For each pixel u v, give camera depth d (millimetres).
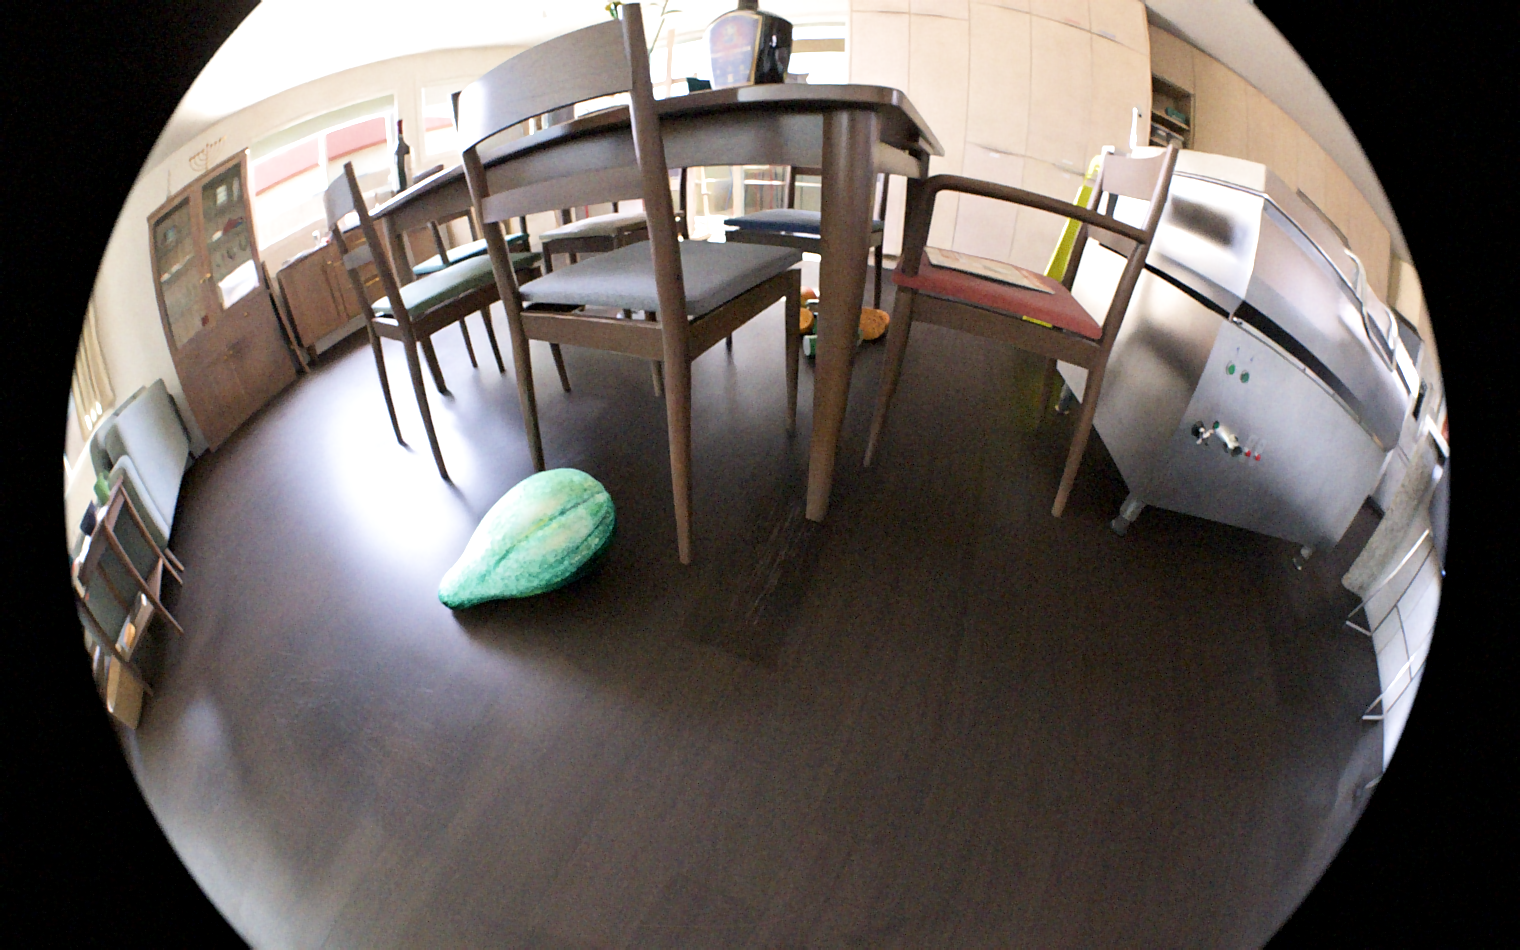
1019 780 455
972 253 2178
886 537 832
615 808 453
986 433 1111
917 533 838
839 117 390
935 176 547
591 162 567
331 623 597
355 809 335
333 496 901
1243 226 284
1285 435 423
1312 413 351
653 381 1309
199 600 488
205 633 425
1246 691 422
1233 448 483
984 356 1518
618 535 835
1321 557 600
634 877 378
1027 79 1300
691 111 432
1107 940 188
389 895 241
